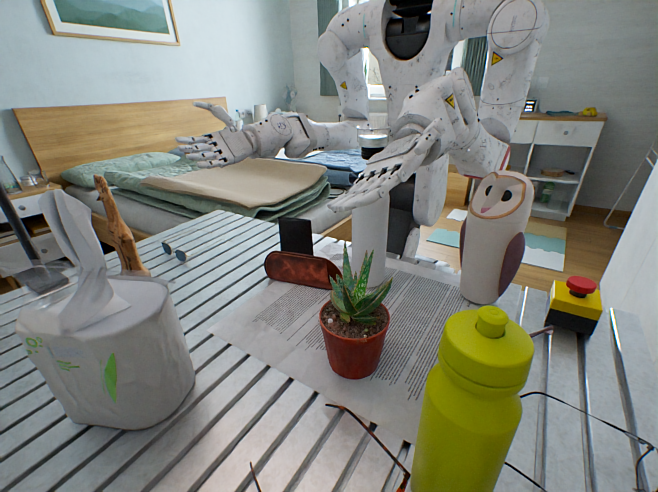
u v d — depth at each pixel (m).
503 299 0.650
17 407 0.463
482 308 0.235
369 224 0.620
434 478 0.288
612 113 2.584
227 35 3.163
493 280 0.593
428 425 0.276
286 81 3.953
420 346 0.543
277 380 0.490
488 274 0.588
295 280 0.708
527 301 0.643
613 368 0.495
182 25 2.799
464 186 3.060
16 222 0.671
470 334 0.235
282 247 0.803
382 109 3.583
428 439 0.280
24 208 1.917
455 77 0.506
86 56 2.320
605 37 2.448
